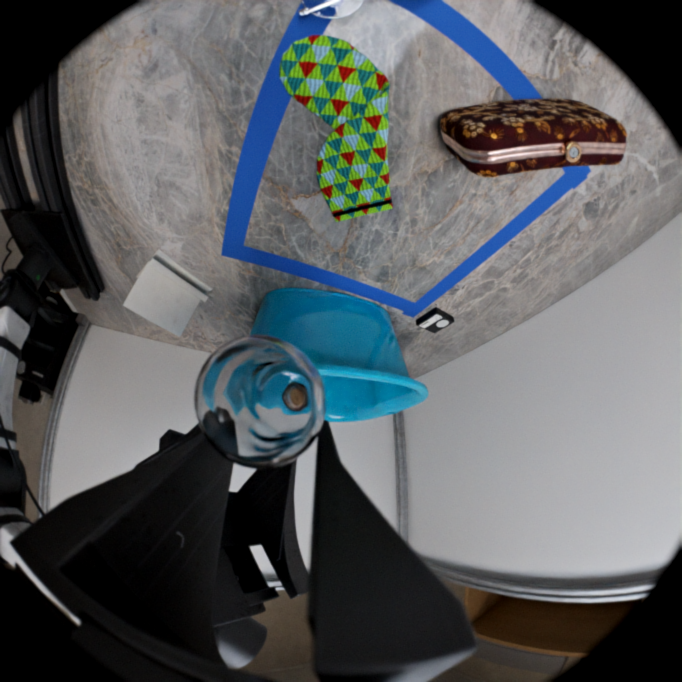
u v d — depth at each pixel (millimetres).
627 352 251
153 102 126
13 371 138
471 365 638
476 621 405
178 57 90
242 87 140
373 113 163
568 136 88
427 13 65
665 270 161
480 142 125
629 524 143
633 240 212
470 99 140
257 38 94
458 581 404
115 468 412
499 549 378
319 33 96
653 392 185
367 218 298
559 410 376
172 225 285
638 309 230
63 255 231
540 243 294
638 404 212
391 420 864
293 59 118
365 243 338
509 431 480
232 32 82
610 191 164
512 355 520
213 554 58
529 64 79
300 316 386
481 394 585
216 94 141
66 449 350
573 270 327
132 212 248
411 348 639
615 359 275
